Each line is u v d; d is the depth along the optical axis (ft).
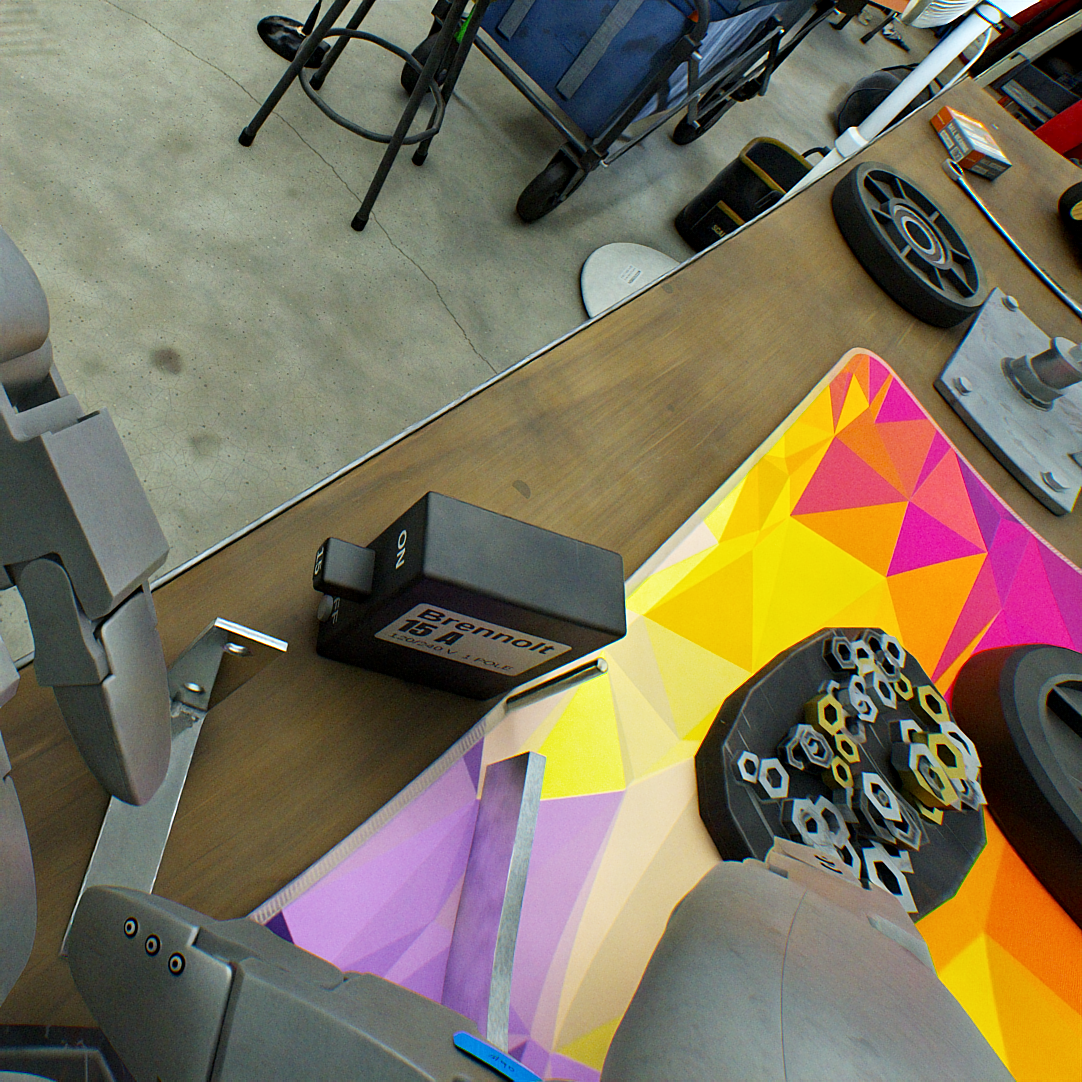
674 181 7.393
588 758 0.924
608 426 1.250
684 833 0.903
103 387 4.339
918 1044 0.379
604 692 0.980
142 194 5.180
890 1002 0.394
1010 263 2.145
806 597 1.174
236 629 0.655
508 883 0.735
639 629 1.048
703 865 0.887
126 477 0.604
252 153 5.732
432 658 0.859
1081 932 1.022
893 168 1.977
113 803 0.751
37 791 0.739
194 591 0.900
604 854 0.861
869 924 0.495
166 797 0.770
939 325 1.768
